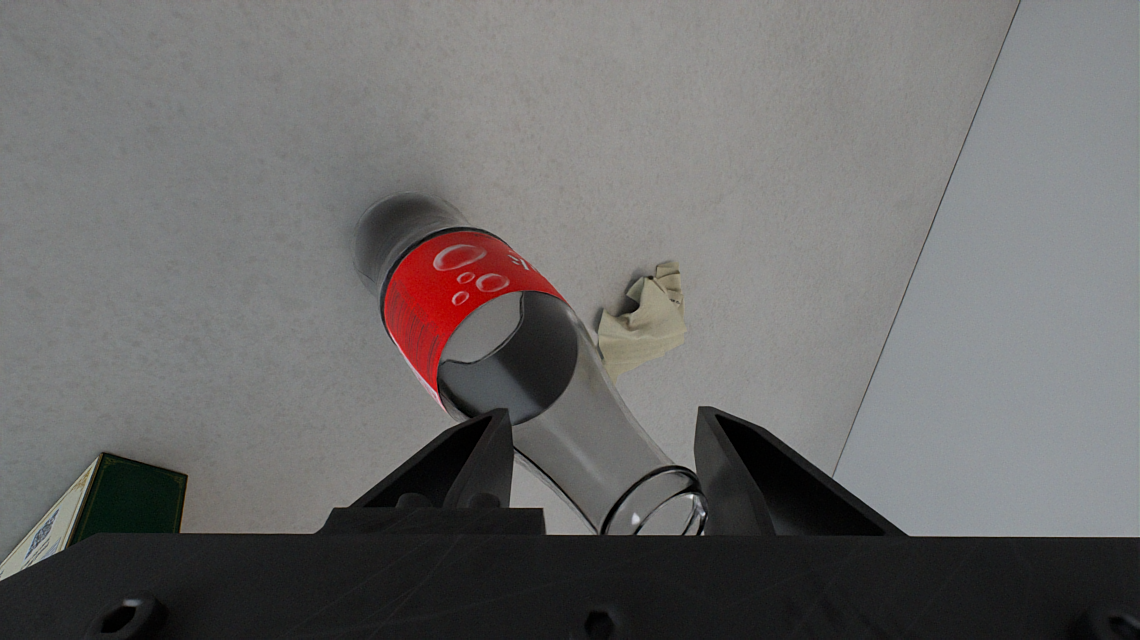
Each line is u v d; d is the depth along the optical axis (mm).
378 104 223
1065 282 465
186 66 185
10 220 178
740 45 313
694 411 463
